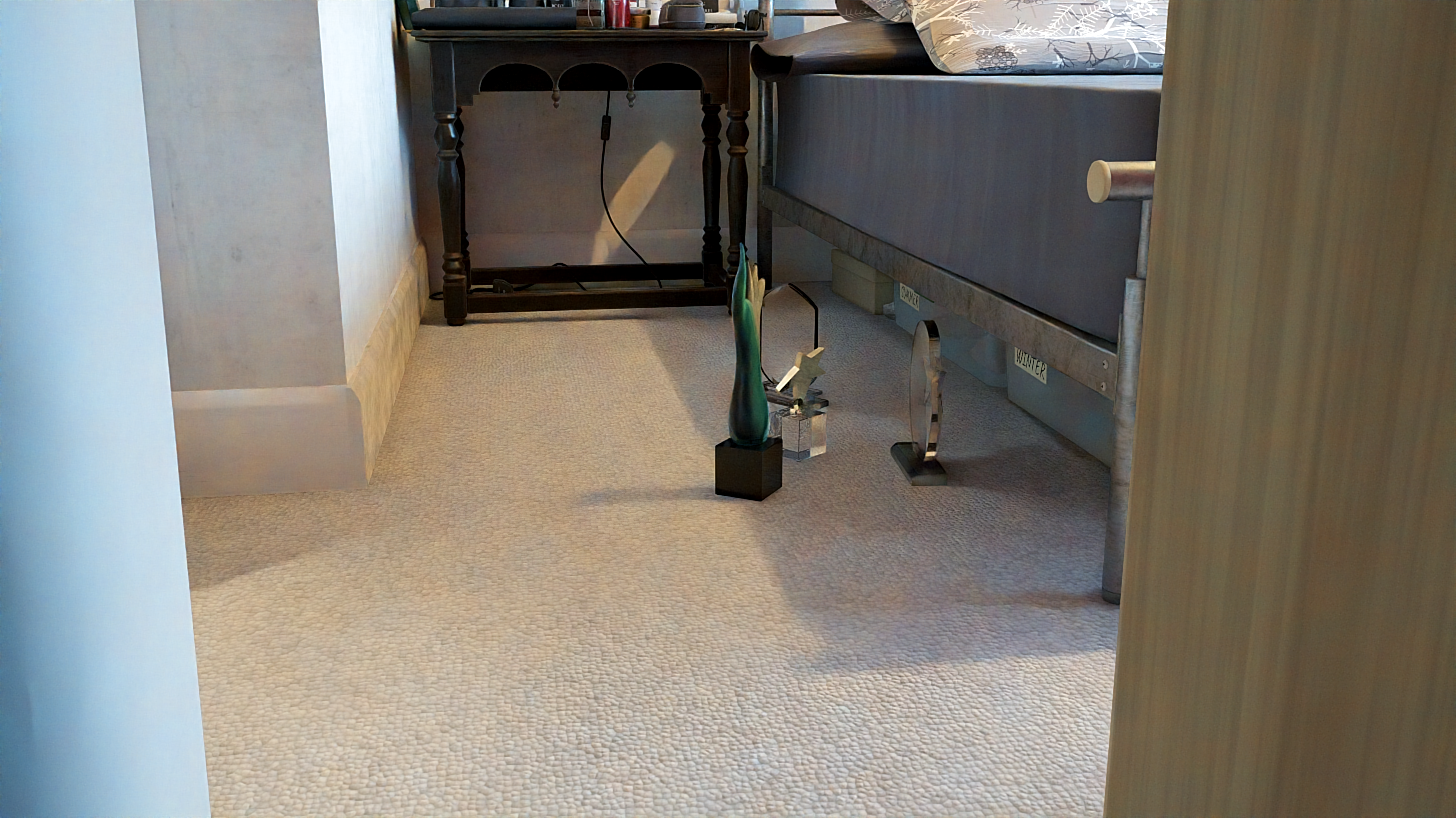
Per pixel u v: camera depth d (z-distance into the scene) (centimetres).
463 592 140.4
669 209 328.9
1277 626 6.4
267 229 166.0
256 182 164.3
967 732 110.9
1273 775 6.5
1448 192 5.1
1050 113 152.8
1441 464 5.2
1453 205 5.1
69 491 8.4
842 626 131.8
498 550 152.4
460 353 255.1
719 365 244.6
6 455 7.4
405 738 110.2
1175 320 7.2
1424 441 5.3
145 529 10.1
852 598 138.6
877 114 224.3
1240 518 6.7
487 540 155.6
